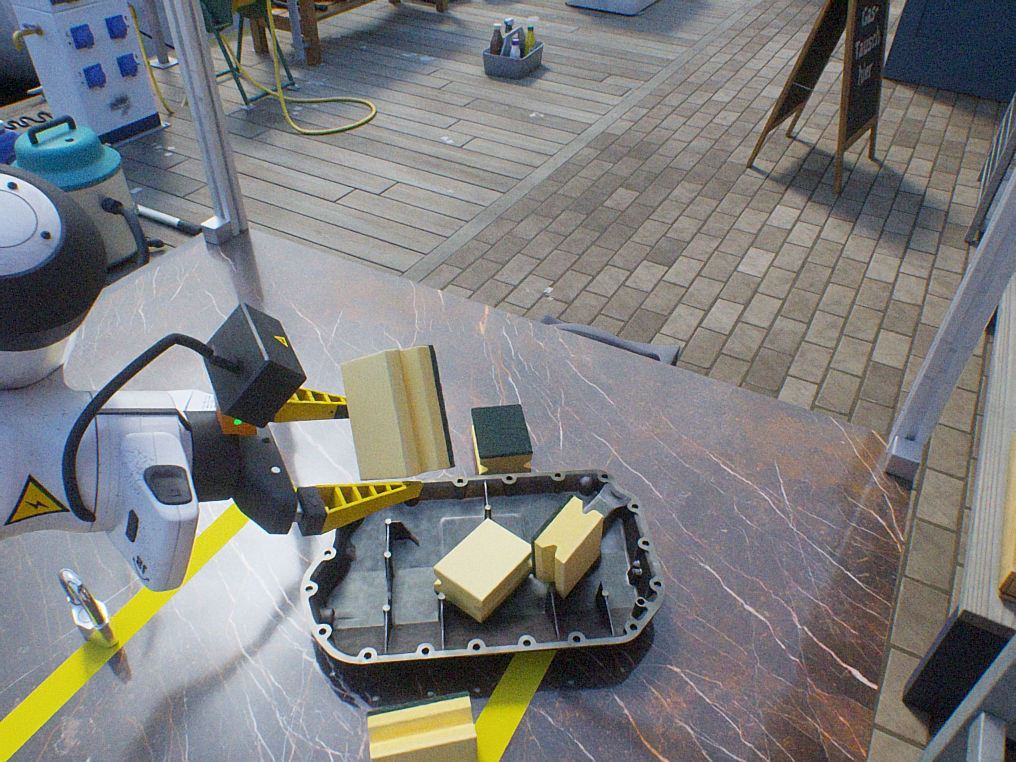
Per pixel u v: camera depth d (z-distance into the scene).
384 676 0.813
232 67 3.857
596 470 0.987
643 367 1.221
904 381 2.400
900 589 1.812
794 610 0.887
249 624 0.856
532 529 0.953
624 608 0.877
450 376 1.192
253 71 4.375
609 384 1.187
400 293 1.363
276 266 1.420
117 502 0.462
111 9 3.344
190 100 1.345
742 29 5.245
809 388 2.364
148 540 0.449
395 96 4.138
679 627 0.866
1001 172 2.890
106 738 0.757
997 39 4.162
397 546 0.930
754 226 3.138
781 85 4.420
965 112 4.160
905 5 4.308
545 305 2.671
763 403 1.162
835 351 2.512
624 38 5.026
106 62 3.402
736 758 0.757
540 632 0.824
